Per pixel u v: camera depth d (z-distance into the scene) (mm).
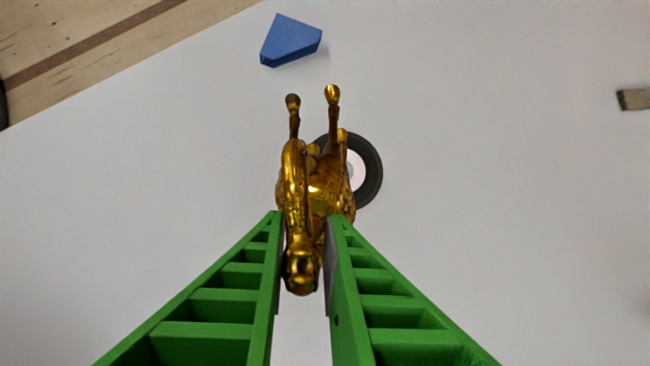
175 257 451
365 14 547
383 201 498
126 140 469
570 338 496
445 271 491
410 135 520
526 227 517
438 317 64
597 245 526
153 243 451
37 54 1177
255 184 480
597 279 516
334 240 89
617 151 559
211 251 458
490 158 530
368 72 530
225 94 497
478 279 494
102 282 436
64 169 453
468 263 497
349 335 61
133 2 1250
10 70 1157
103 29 1219
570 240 522
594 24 598
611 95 576
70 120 465
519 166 533
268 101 503
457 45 557
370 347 55
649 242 538
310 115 507
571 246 521
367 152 498
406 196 503
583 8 601
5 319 416
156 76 490
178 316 61
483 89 549
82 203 449
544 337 491
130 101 479
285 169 89
